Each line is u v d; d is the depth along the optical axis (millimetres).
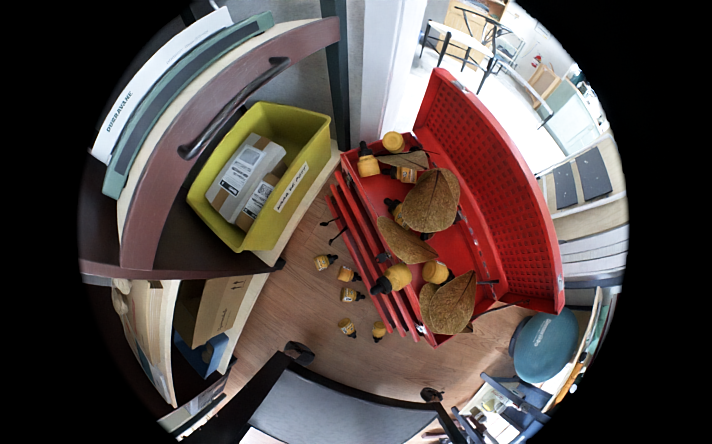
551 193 550
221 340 366
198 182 356
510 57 772
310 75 331
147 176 66
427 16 695
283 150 420
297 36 110
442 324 286
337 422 308
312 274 607
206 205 417
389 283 304
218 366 373
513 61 781
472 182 327
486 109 178
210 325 294
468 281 335
